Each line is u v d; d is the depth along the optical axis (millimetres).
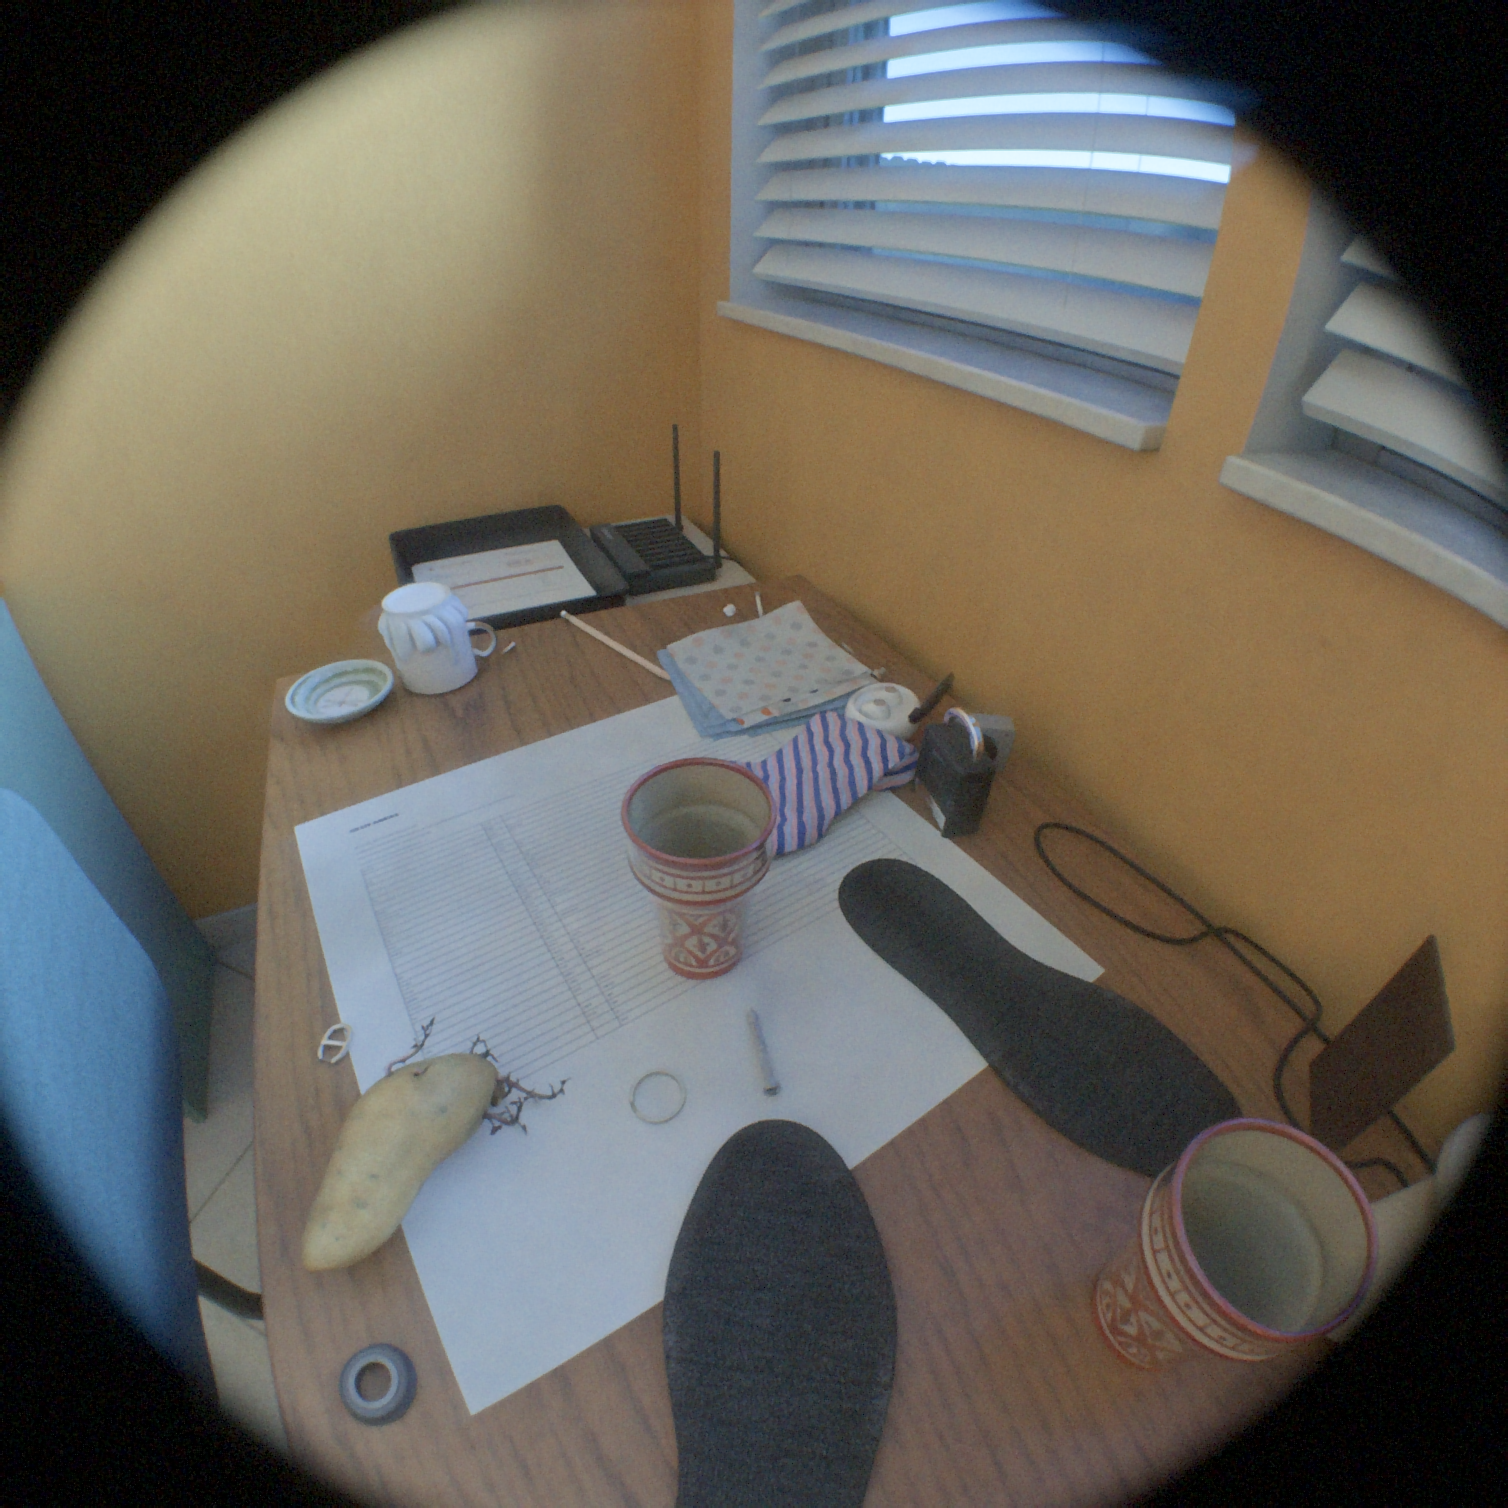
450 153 783
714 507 946
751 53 761
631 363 1042
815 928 460
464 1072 339
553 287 934
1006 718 575
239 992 1235
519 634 748
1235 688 461
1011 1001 415
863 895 476
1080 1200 332
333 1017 400
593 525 1058
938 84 563
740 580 1001
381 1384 263
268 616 1021
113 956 437
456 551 1048
